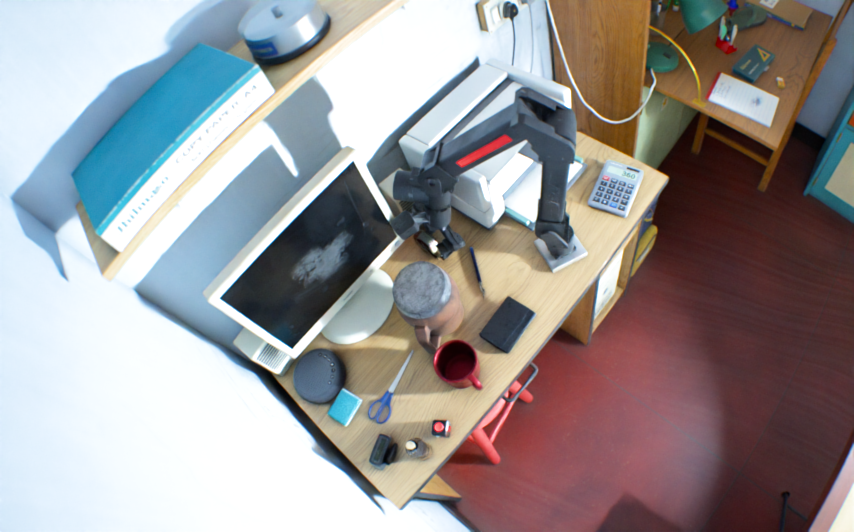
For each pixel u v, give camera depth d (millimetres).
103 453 334
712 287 1687
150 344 664
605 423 1569
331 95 926
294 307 921
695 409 1508
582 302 1415
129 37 551
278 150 905
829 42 1065
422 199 949
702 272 1723
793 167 1820
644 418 1542
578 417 1601
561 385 1667
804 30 1247
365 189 893
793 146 1867
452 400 982
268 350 1009
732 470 1377
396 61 1000
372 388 1034
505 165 1019
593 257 1055
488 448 1420
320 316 1000
